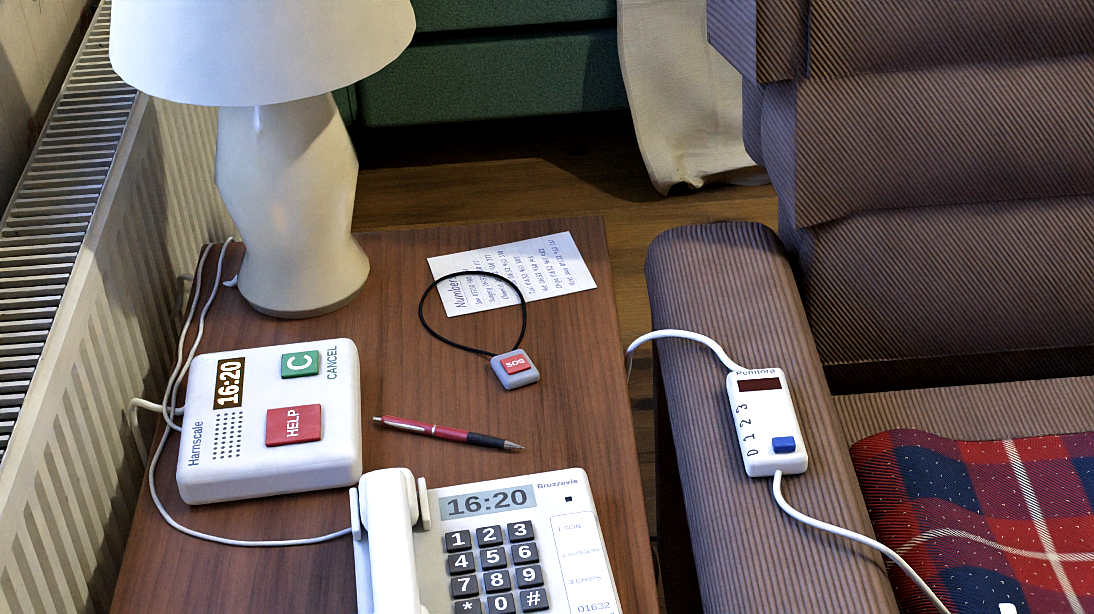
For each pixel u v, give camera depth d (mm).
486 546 1152
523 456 1283
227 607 1162
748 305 1413
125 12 1263
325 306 1456
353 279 1472
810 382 1324
